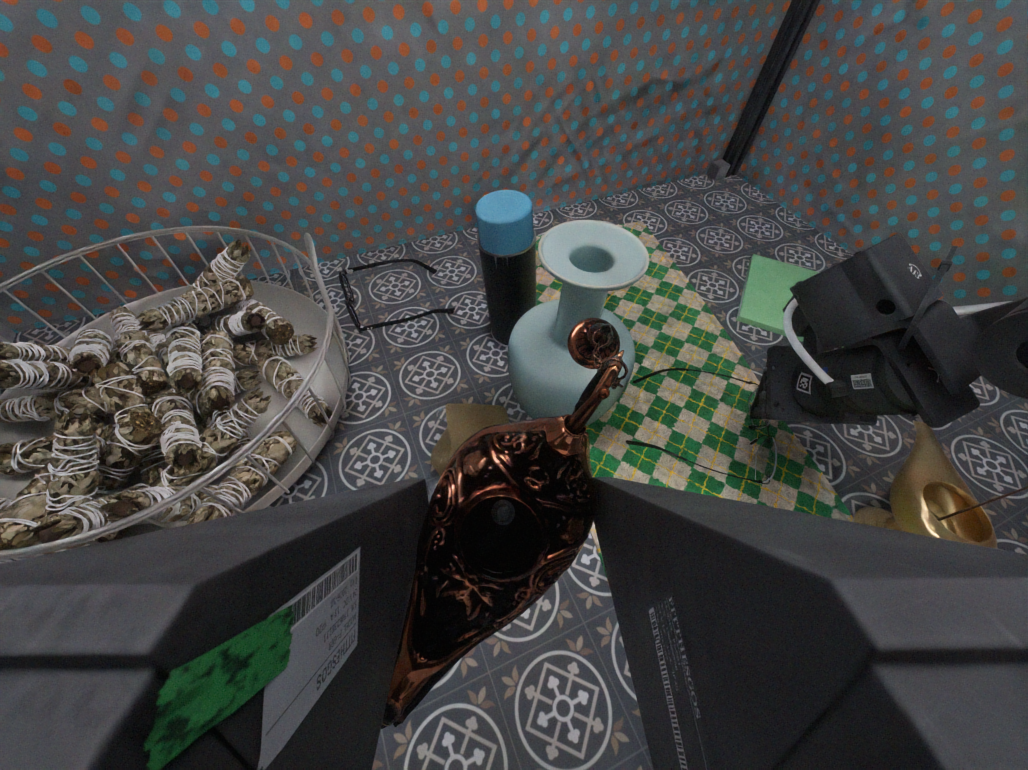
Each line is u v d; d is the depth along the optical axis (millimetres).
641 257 332
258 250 625
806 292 327
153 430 392
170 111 468
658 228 754
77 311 590
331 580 56
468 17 511
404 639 103
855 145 664
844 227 716
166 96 457
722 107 763
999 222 544
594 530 426
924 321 281
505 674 356
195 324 524
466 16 509
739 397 528
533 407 428
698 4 607
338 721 58
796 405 396
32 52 397
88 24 398
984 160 540
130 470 403
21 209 481
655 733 70
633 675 82
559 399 394
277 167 552
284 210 597
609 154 743
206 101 474
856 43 623
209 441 416
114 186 499
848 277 303
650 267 681
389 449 482
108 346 485
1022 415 524
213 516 354
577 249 349
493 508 131
